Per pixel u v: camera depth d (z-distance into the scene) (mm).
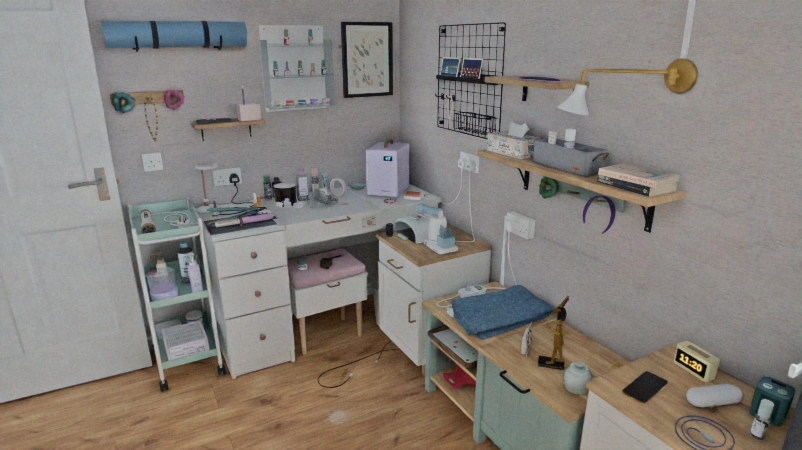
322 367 2607
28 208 2147
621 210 1776
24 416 2243
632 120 1696
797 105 1266
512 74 2165
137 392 2412
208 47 2395
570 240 2032
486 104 2322
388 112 3034
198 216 2302
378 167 2746
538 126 2083
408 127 3008
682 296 1639
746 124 1382
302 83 2731
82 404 2326
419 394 2404
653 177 1529
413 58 2834
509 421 1897
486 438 2130
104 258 2347
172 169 2543
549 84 1768
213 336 2593
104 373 2499
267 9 2540
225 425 2206
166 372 2563
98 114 2168
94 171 2219
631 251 1786
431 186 2891
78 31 2047
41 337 2317
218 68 2510
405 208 2710
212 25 2338
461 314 2079
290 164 2835
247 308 2415
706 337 1588
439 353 2388
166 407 2313
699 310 1595
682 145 1556
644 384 1466
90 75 2112
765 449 1231
